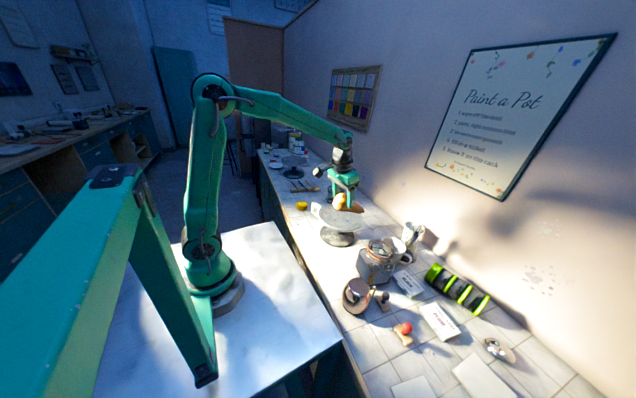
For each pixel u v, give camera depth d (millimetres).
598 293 489
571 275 527
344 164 583
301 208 1106
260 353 480
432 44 805
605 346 488
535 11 534
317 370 894
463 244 779
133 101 3713
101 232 106
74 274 83
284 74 2867
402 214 1058
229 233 844
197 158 365
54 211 1748
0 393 52
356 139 1375
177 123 4391
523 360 549
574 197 507
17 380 54
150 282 220
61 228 105
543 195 559
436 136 824
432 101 832
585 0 460
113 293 99
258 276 669
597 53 448
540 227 572
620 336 466
